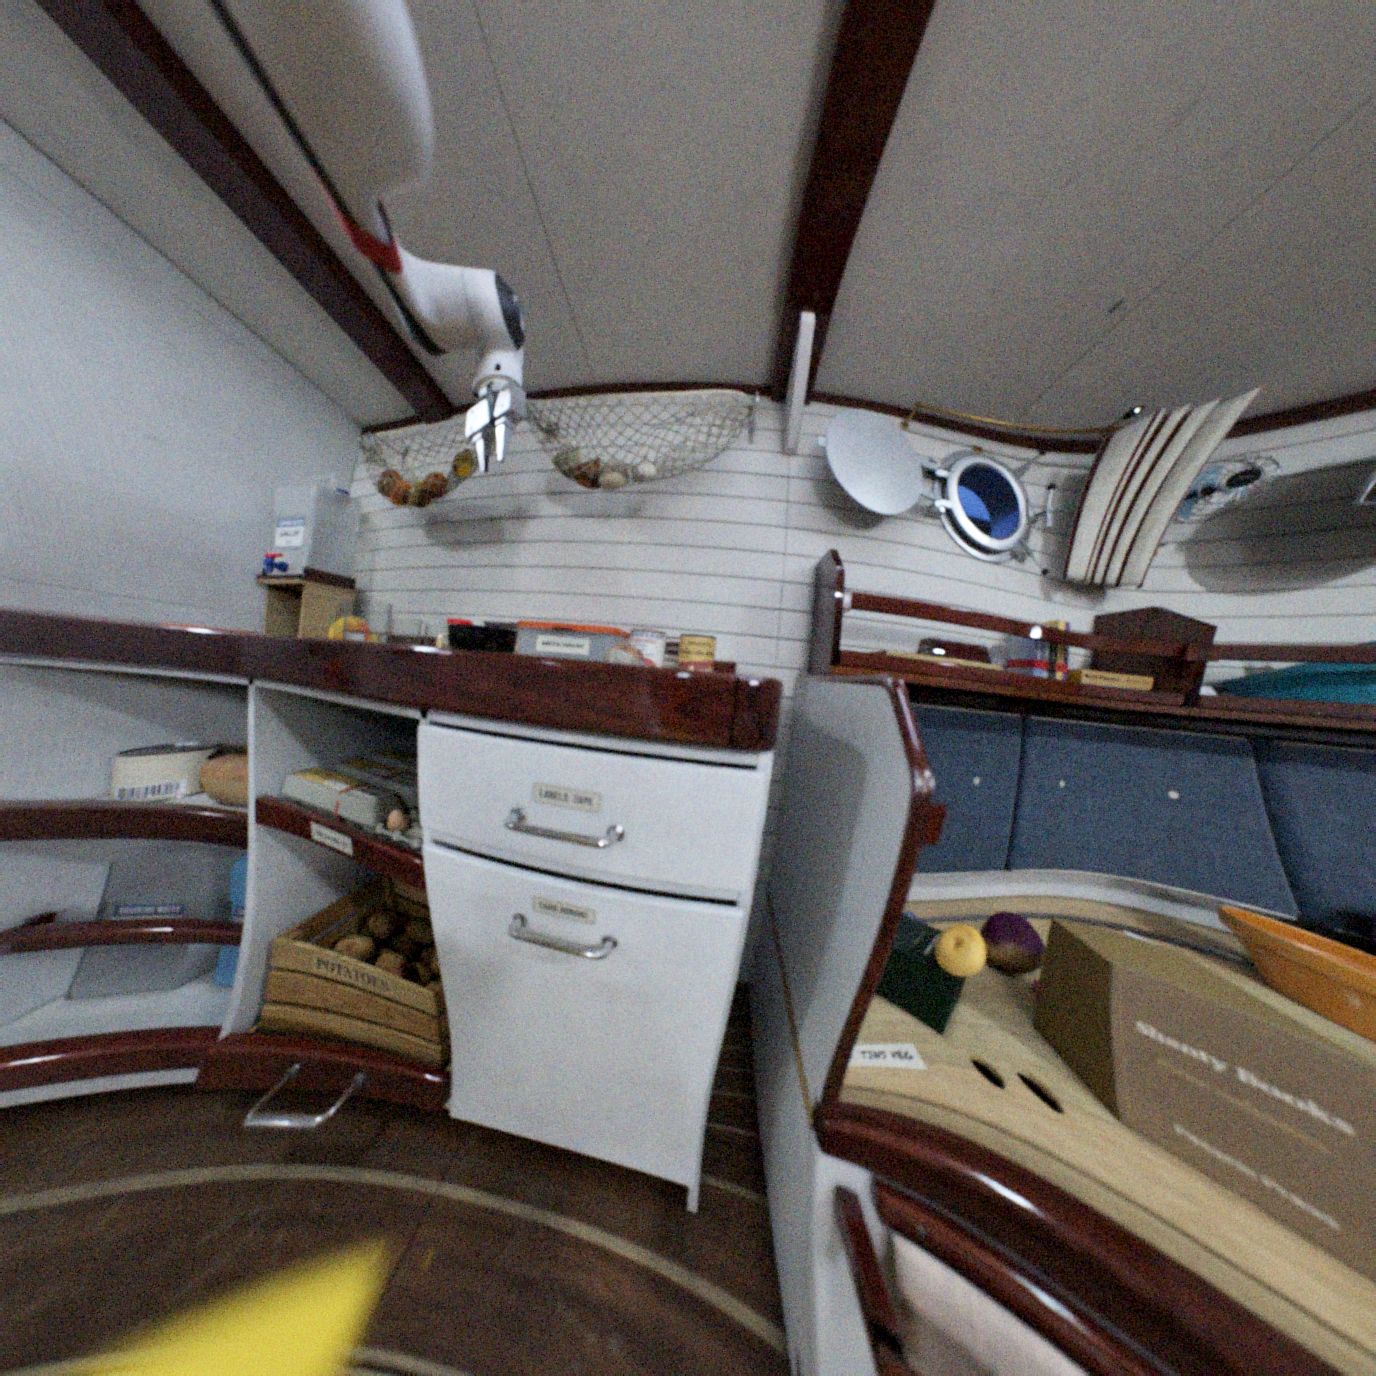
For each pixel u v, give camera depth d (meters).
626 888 0.966
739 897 0.453
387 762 0.835
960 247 0.553
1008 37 0.448
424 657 0.458
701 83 0.459
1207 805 0.774
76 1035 0.646
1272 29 0.479
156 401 0.725
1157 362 0.701
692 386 0.967
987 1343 0.325
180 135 0.584
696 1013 0.445
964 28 0.442
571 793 0.448
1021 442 0.864
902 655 0.806
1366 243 0.622
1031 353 0.678
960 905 0.857
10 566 0.633
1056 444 0.852
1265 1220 0.398
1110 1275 0.321
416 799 0.693
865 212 0.525
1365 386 0.793
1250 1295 0.355
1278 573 0.821
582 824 0.450
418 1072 0.513
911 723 0.374
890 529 0.933
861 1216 0.338
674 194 0.525
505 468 1.039
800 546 0.962
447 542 1.067
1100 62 0.467
